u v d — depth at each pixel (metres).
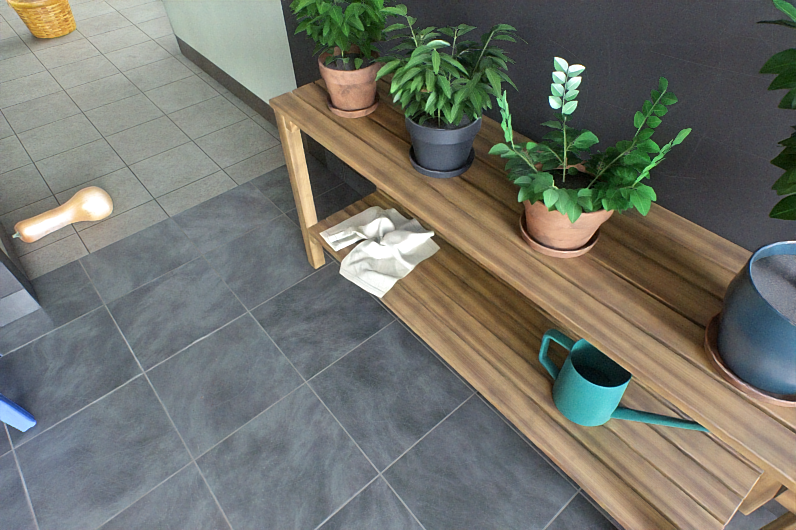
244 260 1.805
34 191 2.114
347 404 1.408
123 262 1.817
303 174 1.485
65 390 1.470
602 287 0.867
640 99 0.945
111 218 1.984
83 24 3.297
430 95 0.920
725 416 0.704
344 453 1.313
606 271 0.891
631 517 1.007
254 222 1.944
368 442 1.331
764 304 0.635
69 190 2.113
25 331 1.620
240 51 2.289
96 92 2.681
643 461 1.081
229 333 1.587
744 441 0.680
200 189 2.094
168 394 1.448
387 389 1.435
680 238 0.941
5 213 2.022
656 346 0.783
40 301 1.703
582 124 1.068
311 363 1.502
